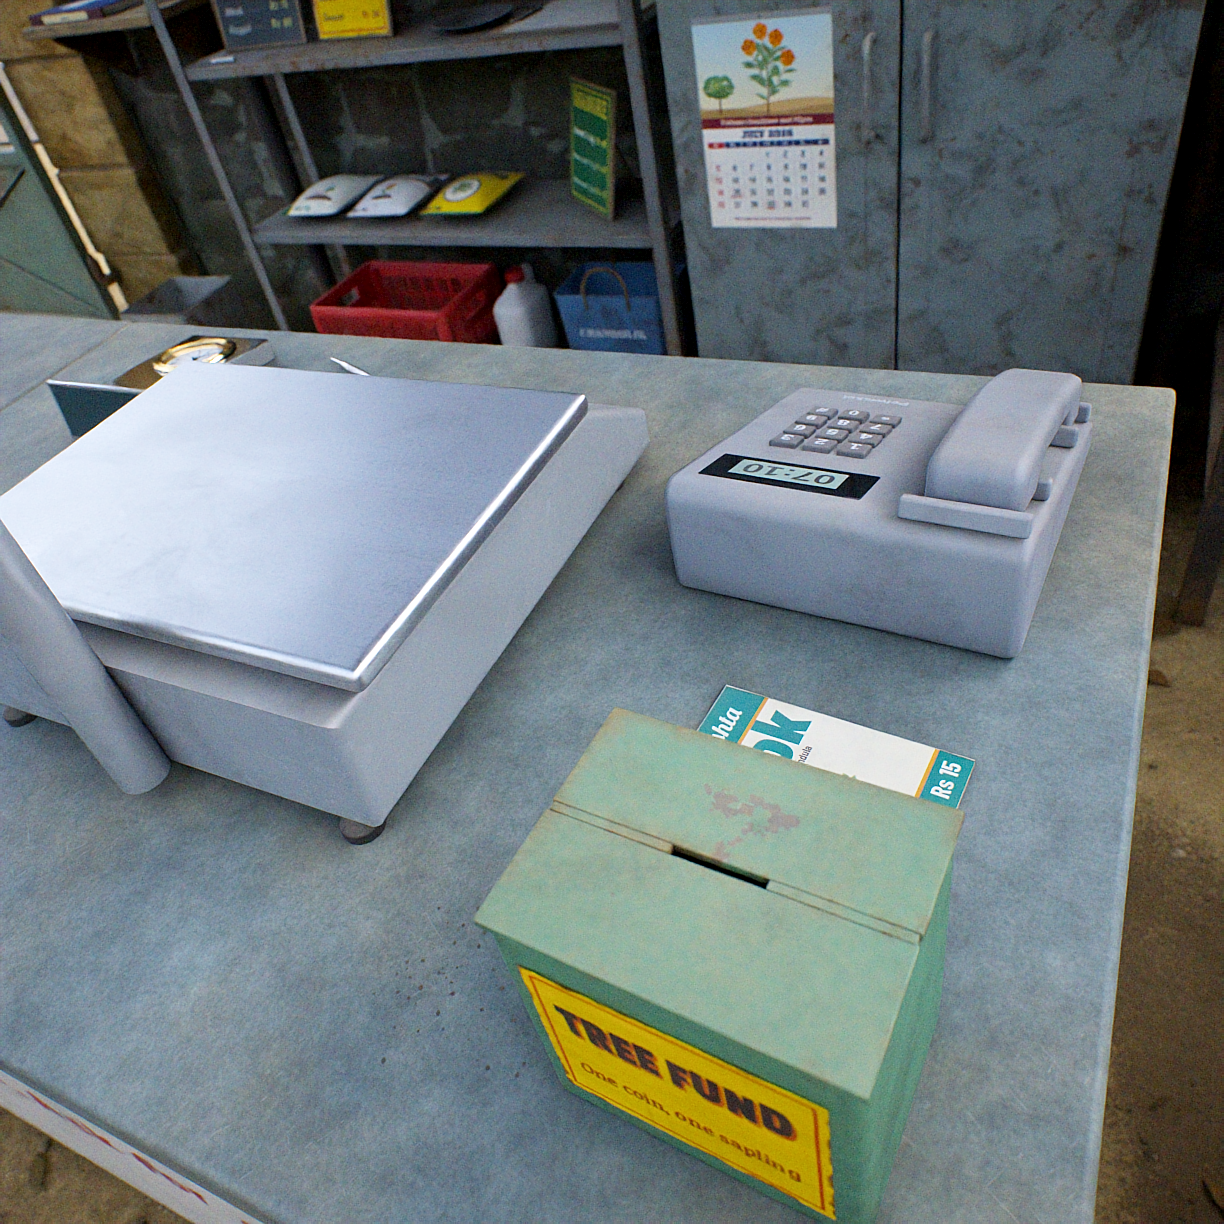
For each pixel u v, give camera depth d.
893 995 0.262
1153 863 1.316
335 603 0.457
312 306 2.455
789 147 1.610
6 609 0.434
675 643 0.548
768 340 1.858
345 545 0.490
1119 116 1.388
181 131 2.709
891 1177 0.336
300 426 0.593
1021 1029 0.364
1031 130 1.446
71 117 2.768
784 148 1.614
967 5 1.380
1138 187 1.436
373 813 0.466
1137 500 0.568
